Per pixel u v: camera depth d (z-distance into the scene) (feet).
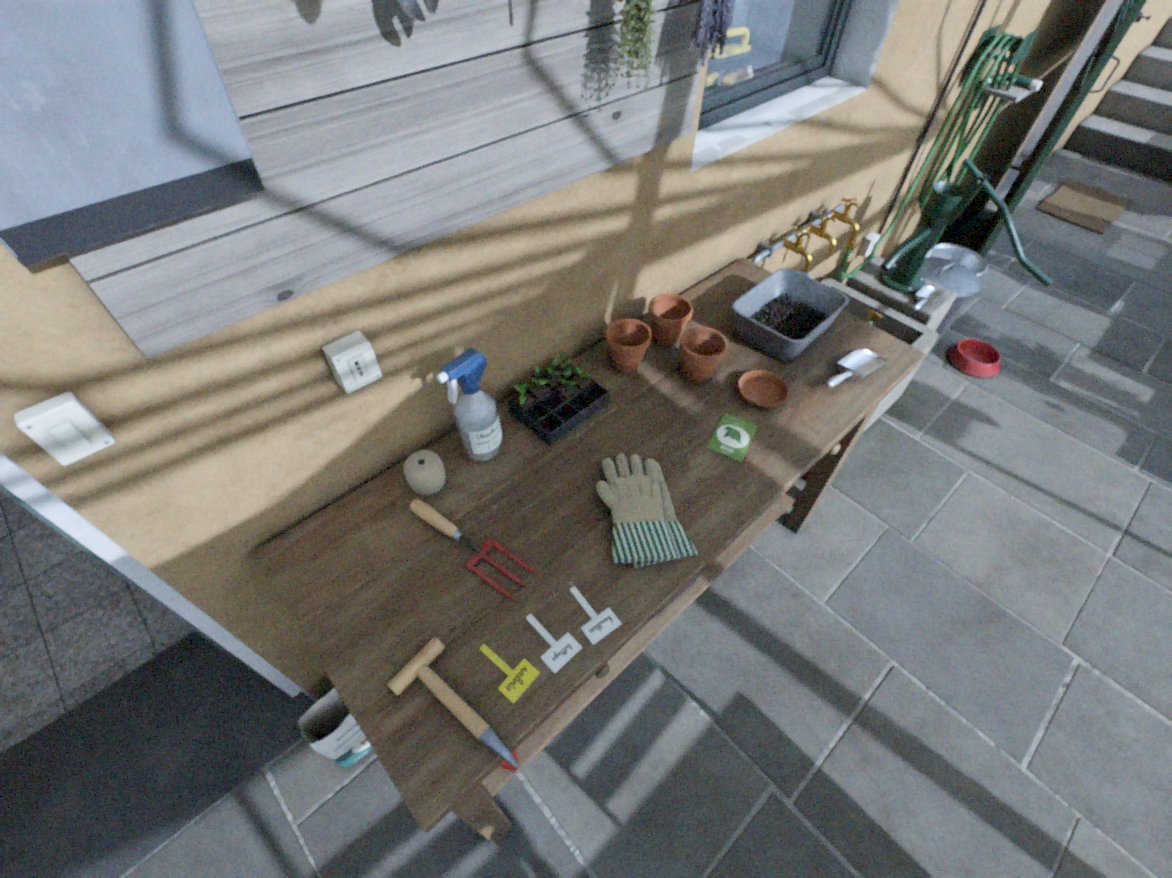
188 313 2.390
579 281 4.161
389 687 2.892
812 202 6.094
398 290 3.125
